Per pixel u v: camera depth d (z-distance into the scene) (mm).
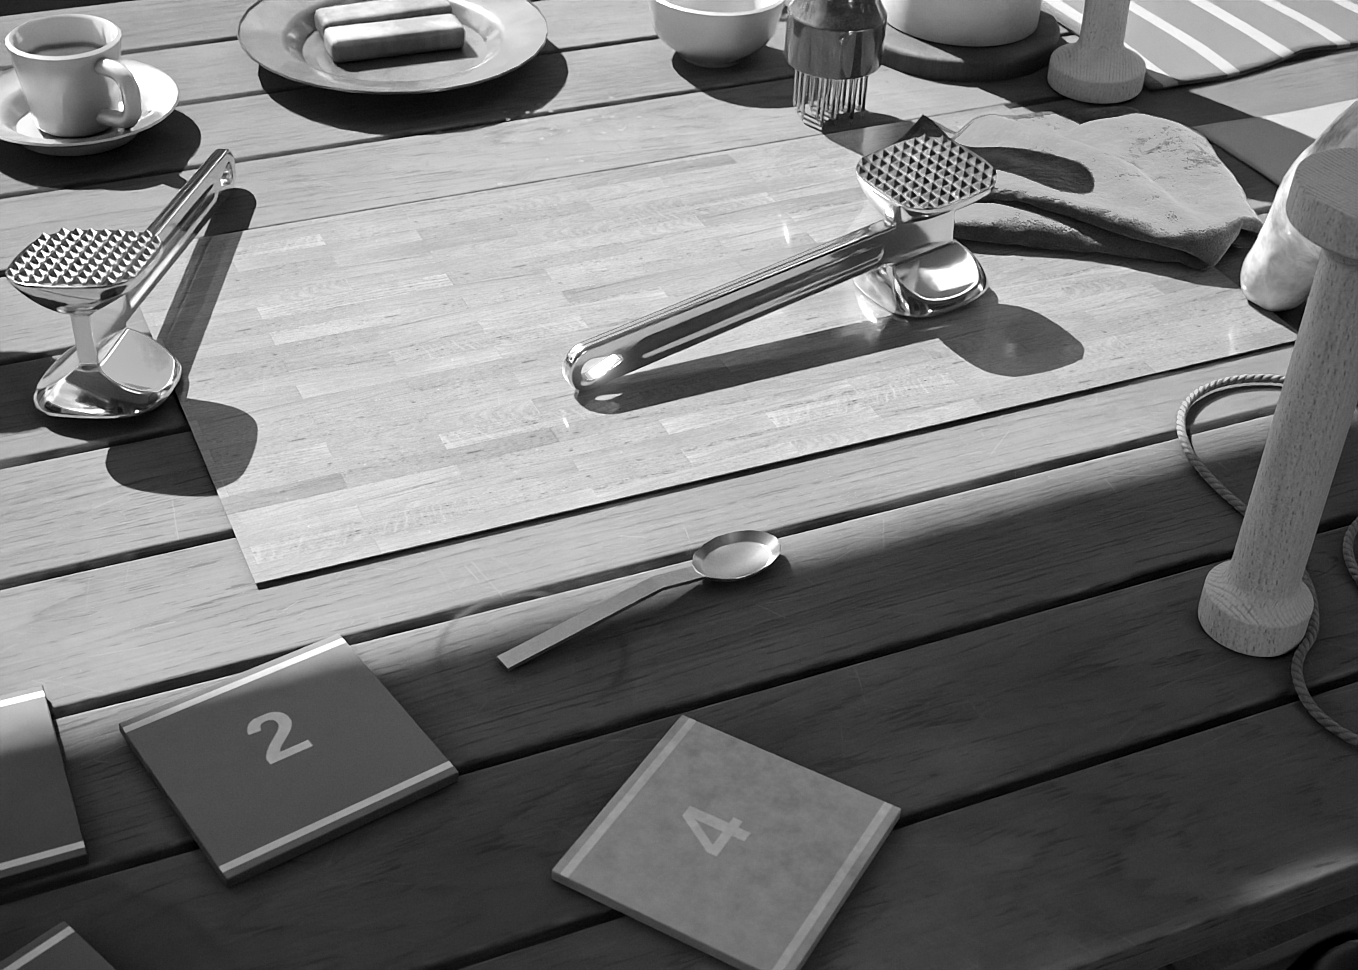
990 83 1175
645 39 1211
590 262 970
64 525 780
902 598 767
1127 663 741
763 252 987
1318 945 1471
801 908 626
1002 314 947
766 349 910
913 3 1178
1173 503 828
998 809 675
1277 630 737
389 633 742
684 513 806
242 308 919
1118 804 679
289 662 712
